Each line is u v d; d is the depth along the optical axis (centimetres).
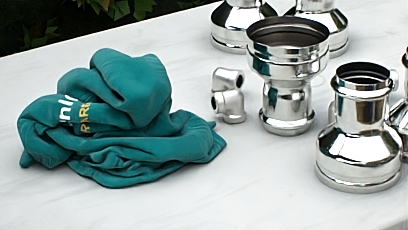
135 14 214.6
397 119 143.5
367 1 196.1
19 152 148.7
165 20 189.9
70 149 141.8
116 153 139.1
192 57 175.6
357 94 132.8
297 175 141.5
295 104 149.0
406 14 190.3
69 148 141.4
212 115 157.3
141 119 139.3
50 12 212.1
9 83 168.5
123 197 137.6
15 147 150.0
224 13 176.2
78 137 141.7
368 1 196.1
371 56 174.5
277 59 144.0
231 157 146.2
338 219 131.9
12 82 168.8
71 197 137.9
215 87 161.1
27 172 143.8
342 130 137.0
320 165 139.2
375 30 184.0
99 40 182.7
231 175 142.0
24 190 139.6
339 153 136.1
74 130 142.5
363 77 139.6
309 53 143.6
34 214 134.4
